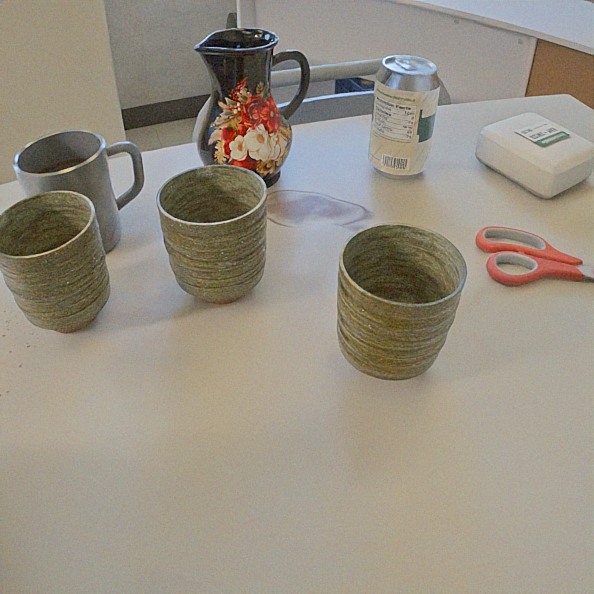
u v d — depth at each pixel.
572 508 0.301
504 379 0.378
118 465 0.322
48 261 0.336
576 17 1.181
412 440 0.341
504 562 0.278
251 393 0.368
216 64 0.467
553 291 0.449
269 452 0.334
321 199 0.544
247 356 0.392
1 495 0.299
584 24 1.134
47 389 0.363
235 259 0.384
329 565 0.280
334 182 0.568
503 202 0.550
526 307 0.434
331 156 0.610
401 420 0.353
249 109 0.494
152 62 2.110
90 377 0.373
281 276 0.457
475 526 0.296
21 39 1.239
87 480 0.313
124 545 0.283
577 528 0.291
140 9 1.947
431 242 0.358
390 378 0.353
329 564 0.280
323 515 0.303
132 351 0.392
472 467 0.326
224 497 0.310
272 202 0.537
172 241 0.376
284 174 0.578
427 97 0.504
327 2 1.373
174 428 0.345
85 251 0.356
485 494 0.311
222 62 0.463
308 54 1.509
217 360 0.389
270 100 0.507
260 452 0.334
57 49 1.297
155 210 0.526
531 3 1.245
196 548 0.285
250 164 0.514
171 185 0.400
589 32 1.079
